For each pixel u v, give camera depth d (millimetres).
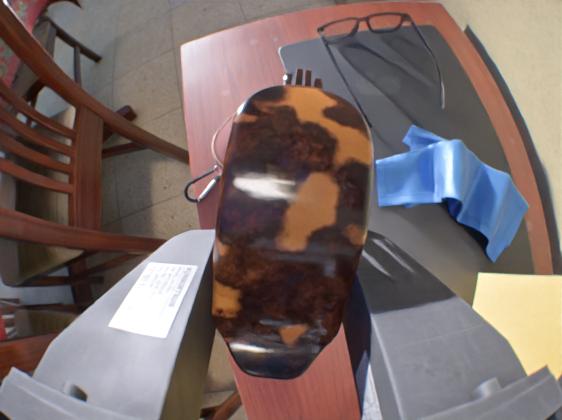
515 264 266
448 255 284
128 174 960
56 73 349
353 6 357
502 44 280
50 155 462
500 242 270
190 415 52
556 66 184
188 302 65
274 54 356
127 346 50
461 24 359
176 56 1025
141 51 1069
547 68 205
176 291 68
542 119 259
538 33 187
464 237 284
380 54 334
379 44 337
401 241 295
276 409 283
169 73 1013
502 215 268
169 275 74
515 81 291
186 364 55
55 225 348
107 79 1074
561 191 252
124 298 64
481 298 253
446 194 259
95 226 465
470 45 321
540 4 148
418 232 293
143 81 1029
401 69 327
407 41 333
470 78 314
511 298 194
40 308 523
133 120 999
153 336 54
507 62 290
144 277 72
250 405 288
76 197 421
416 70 324
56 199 440
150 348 51
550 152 261
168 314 60
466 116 305
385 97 323
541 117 260
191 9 1075
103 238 476
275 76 350
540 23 172
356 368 68
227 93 355
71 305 652
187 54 379
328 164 72
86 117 467
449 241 286
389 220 300
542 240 264
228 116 349
